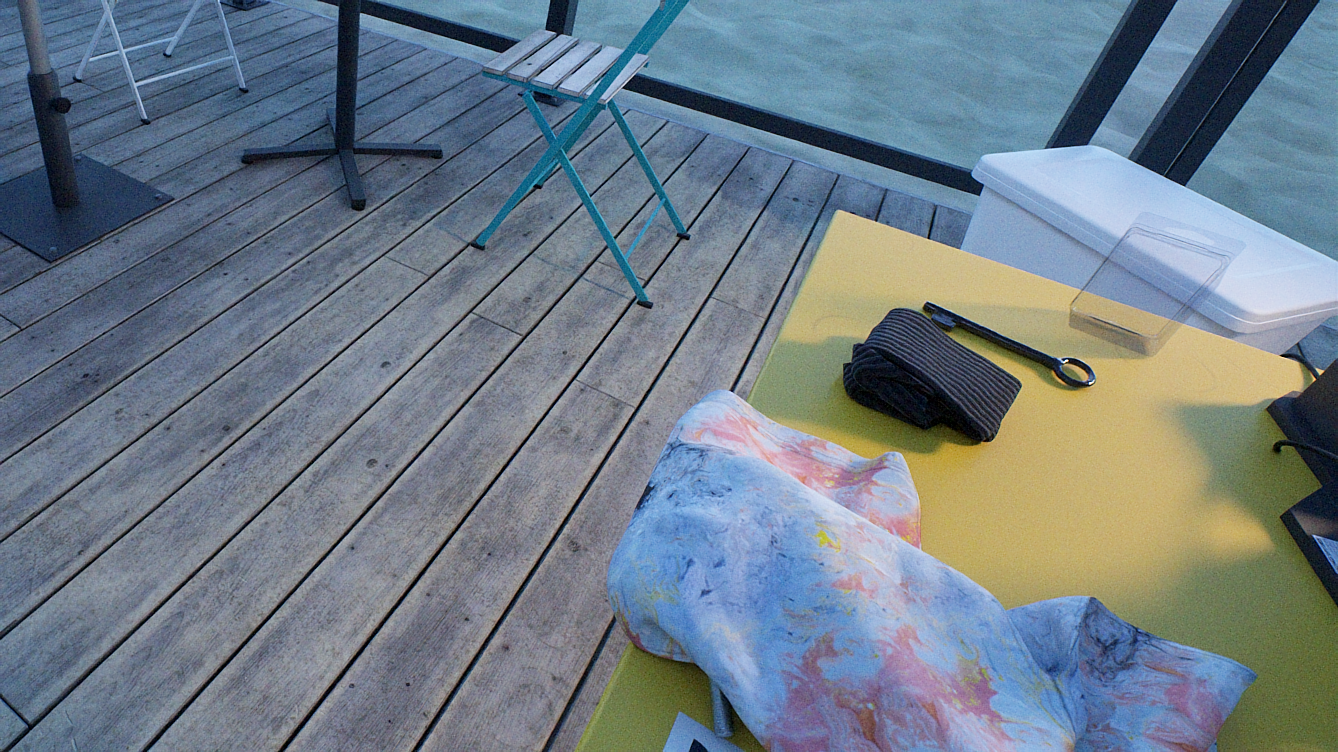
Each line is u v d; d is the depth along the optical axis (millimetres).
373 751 1068
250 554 1306
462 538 1354
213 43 3152
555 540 1363
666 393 1673
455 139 2582
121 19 3322
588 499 1436
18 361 1637
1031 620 423
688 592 400
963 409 539
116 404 1556
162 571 1270
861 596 389
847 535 418
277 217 2141
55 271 1892
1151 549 486
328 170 2367
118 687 1117
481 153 2513
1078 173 1717
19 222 2035
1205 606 454
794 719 363
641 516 468
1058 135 2060
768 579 405
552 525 1386
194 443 1489
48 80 1900
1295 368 645
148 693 1113
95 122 2535
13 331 1711
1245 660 427
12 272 1879
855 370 563
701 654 380
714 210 2314
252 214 2146
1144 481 532
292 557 1306
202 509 1371
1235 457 556
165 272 1914
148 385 1604
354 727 1092
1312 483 539
